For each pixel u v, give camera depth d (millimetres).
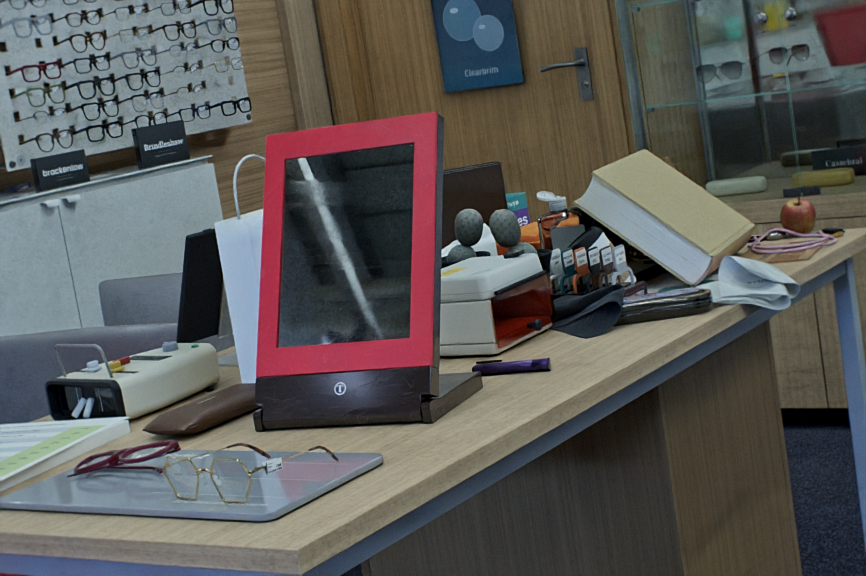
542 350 2164
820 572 3217
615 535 2411
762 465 2609
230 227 2121
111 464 1807
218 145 5029
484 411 1871
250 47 5173
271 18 5265
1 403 3162
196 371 2225
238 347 2150
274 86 5262
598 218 2482
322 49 5410
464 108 5238
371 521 1551
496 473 1807
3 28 4192
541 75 5054
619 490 2390
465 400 1942
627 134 4845
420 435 1806
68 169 4168
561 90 5026
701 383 2436
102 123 4629
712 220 2577
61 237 4084
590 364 2030
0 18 4190
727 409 2508
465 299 2172
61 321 4073
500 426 1788
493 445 1733
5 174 4331
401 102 5370
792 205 2766
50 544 1646
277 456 1773
